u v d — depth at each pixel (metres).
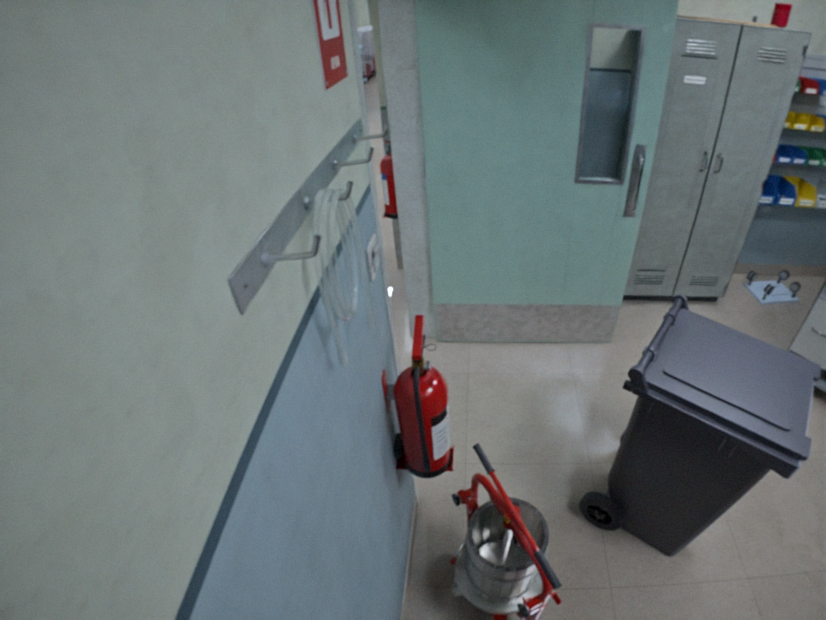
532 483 1.938
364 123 0.898
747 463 1.101
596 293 2.412
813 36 2.058
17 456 0.183
